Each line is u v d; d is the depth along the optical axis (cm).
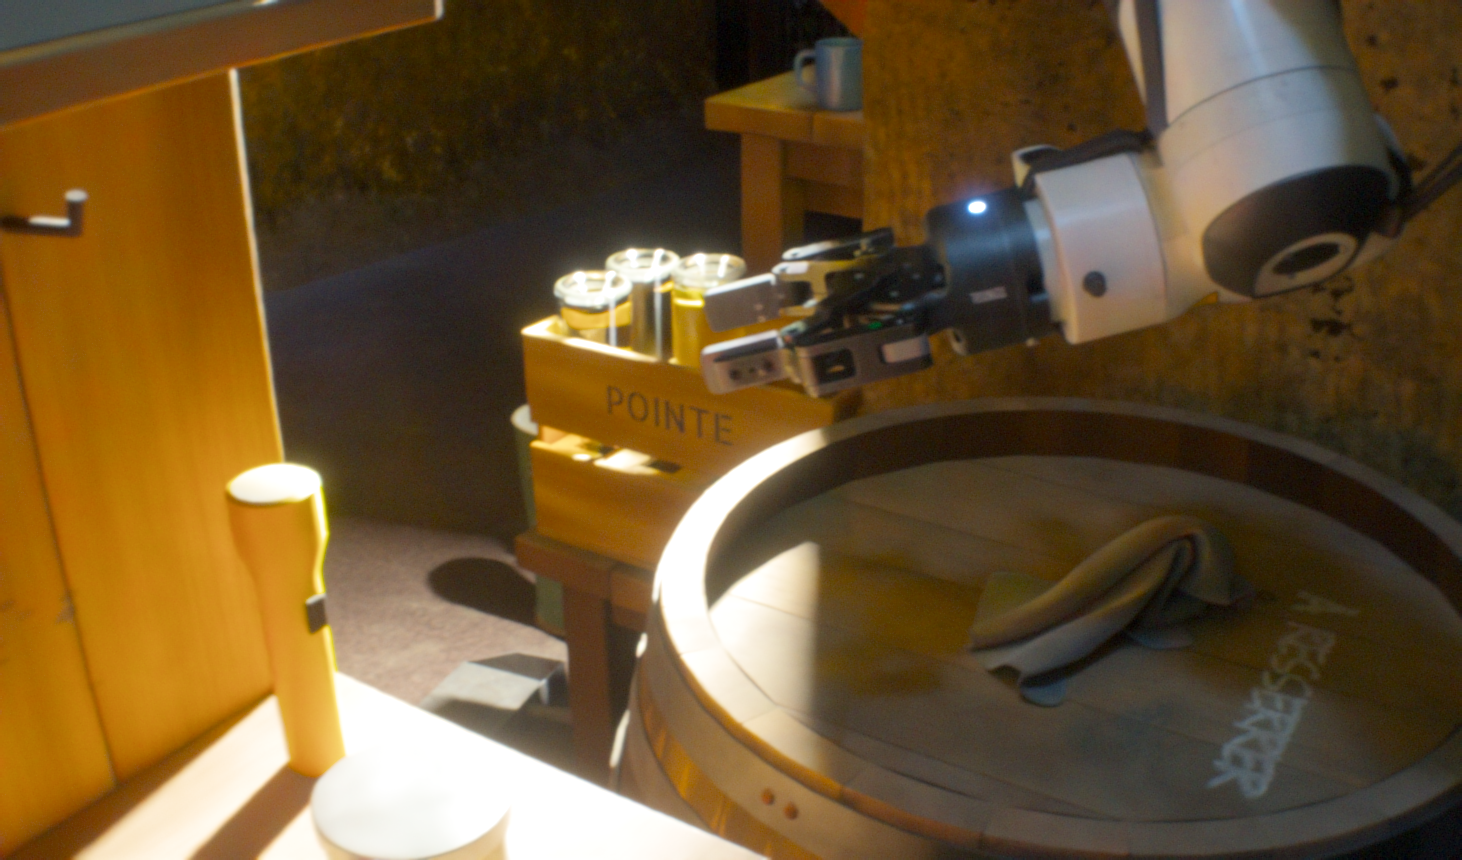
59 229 57.2
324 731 71.6
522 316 386.3
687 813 84.5
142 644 71.3
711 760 82.3
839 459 113.8
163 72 49.5
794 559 105.7
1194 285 70.0
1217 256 63.6
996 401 119.1
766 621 98.3
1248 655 93.1
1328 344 116.6
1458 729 77.9
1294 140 59.1
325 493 295.9
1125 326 71.8
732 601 100.6
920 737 86.4
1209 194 61.4
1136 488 114.8
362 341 372.1
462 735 76.1
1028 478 116.7
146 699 72.2
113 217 64.8
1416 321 111.8
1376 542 106.0
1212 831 70.9
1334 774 81.5
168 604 72.3
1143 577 94.3
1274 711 87.4
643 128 528.9
